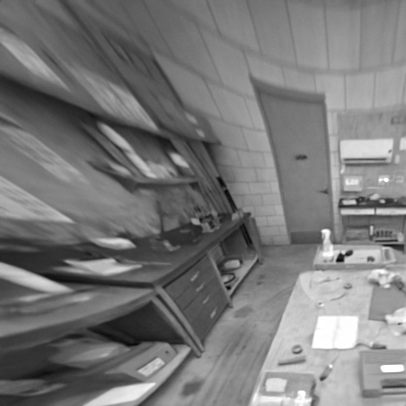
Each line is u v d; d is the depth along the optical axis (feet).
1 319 4.871
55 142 7.443
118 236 7.592
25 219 6.720
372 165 11.589
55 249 6.299
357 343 4.352
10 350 4.693
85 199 7.371
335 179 12.257
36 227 6.764
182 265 6.630
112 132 7.980
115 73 9.196
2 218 6.579
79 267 5.813
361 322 4.918
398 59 9.957
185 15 10.207
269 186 12.514
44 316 4.933
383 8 9.637
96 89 8.006
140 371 6.078
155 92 10.048
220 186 11.887
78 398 6.089
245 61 10.256
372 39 9.800
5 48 7.033
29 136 7.215
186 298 6.906
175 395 6.465
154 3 10.285
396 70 10.042
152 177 8.131
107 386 6.235
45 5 8.674
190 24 10.242
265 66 10.206
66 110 7.857
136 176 7.776
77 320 4.904
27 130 7.240
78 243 7.070
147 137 9.151
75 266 5.806
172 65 10.720
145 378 6.205
